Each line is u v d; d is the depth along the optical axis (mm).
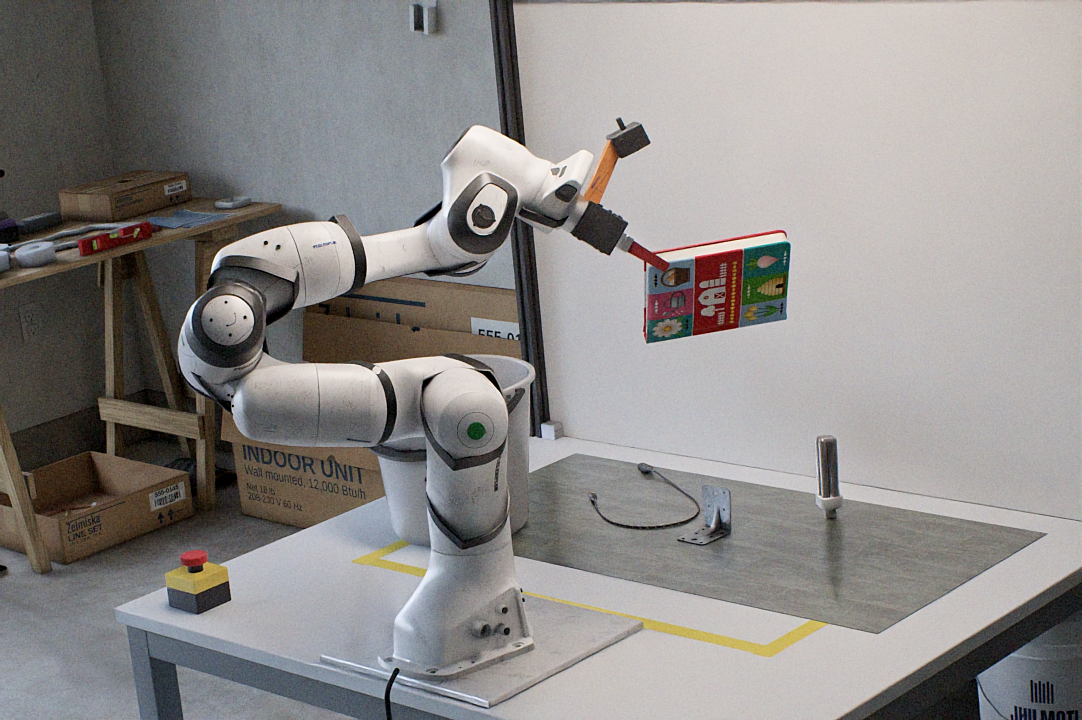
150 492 6088
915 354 3511
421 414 3023
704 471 3806
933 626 3063
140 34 6513
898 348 3530
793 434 3721
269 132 6237
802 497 3622
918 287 3473
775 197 3612
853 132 3476
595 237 3136
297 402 2979
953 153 3365
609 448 3985
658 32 3682
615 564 3420
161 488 6113
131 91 6616
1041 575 3199
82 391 6806
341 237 3063
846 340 3594
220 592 3430
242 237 6445
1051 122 3240
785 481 3711
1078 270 3276
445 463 3008
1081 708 3972
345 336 6114
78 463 6451
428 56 5726
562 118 3876
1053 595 3167
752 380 3749
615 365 3950
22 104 6515
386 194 5976
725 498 3488
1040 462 3410
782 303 3270
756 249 3173
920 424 3541
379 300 6071
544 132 3913
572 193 3100
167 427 6274
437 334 5867
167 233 5959
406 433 3084
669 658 3054
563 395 4057
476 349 5775
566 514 3665
